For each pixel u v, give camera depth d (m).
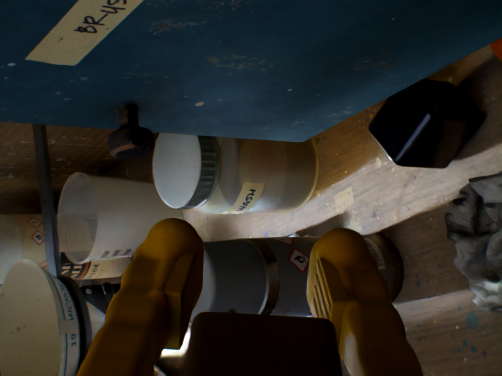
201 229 0.934
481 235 0.610
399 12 0.435
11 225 0.967
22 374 0.789
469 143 0.639
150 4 0.380
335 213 0.758
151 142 0.493
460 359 0.641
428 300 0.668
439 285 0.659
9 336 0.802
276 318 0.176
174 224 0.272
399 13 0.436
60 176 1.101
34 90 0.453
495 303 0.595
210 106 0.526
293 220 0.805
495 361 0.615
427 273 0.669
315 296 0.275
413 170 0.684
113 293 1.016
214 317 0.175
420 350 0.673
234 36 0.429
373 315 0.245
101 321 0.764
